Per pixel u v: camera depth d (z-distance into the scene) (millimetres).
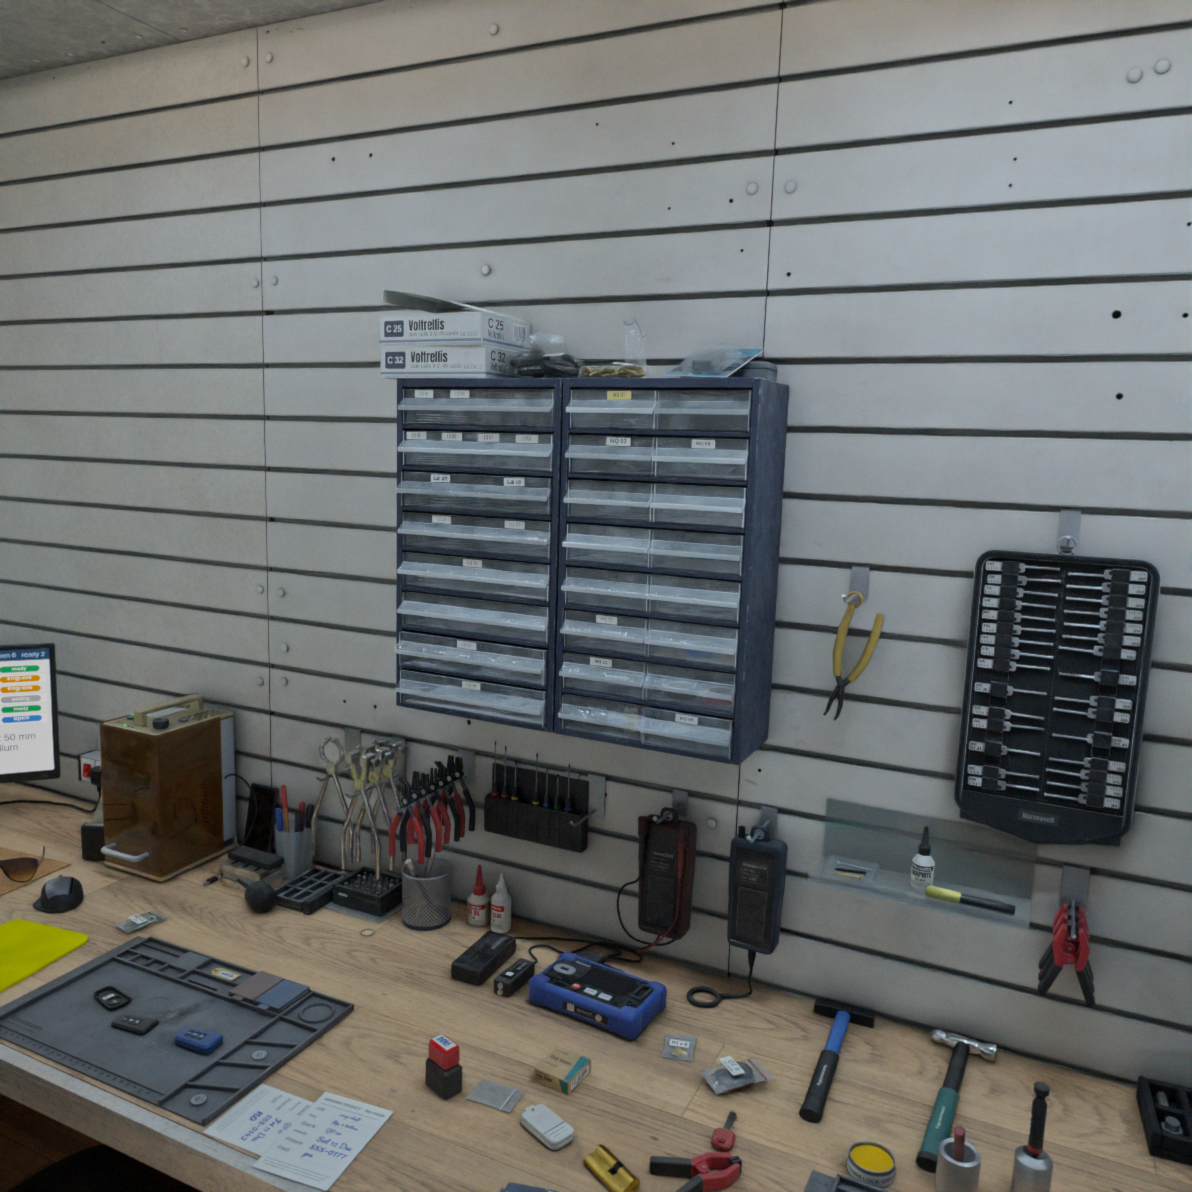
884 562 1435
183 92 1907
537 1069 1341
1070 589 1314
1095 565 1297
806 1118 1282
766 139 1434
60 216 2099
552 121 1578
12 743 2141
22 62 2023
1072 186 1272
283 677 1979
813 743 1515
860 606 1458
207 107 1885
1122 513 1302
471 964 1585
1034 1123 1139
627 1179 1151
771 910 1506
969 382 1355
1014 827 1376
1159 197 1241
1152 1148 1236
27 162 2123
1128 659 1293
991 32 1291
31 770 2159
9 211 2167
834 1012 1516
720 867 1610
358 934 1730
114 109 1992
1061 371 1304
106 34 1867
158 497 2074
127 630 2167
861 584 1451
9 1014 1452
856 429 1439
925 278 1363
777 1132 1260
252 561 1979
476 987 1573
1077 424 1303
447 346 1541
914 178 1353
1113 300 1268
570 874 1739
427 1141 1223
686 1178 1175
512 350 1587
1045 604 1329
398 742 1839
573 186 1576
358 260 1776
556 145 1580
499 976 1560
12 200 2159
